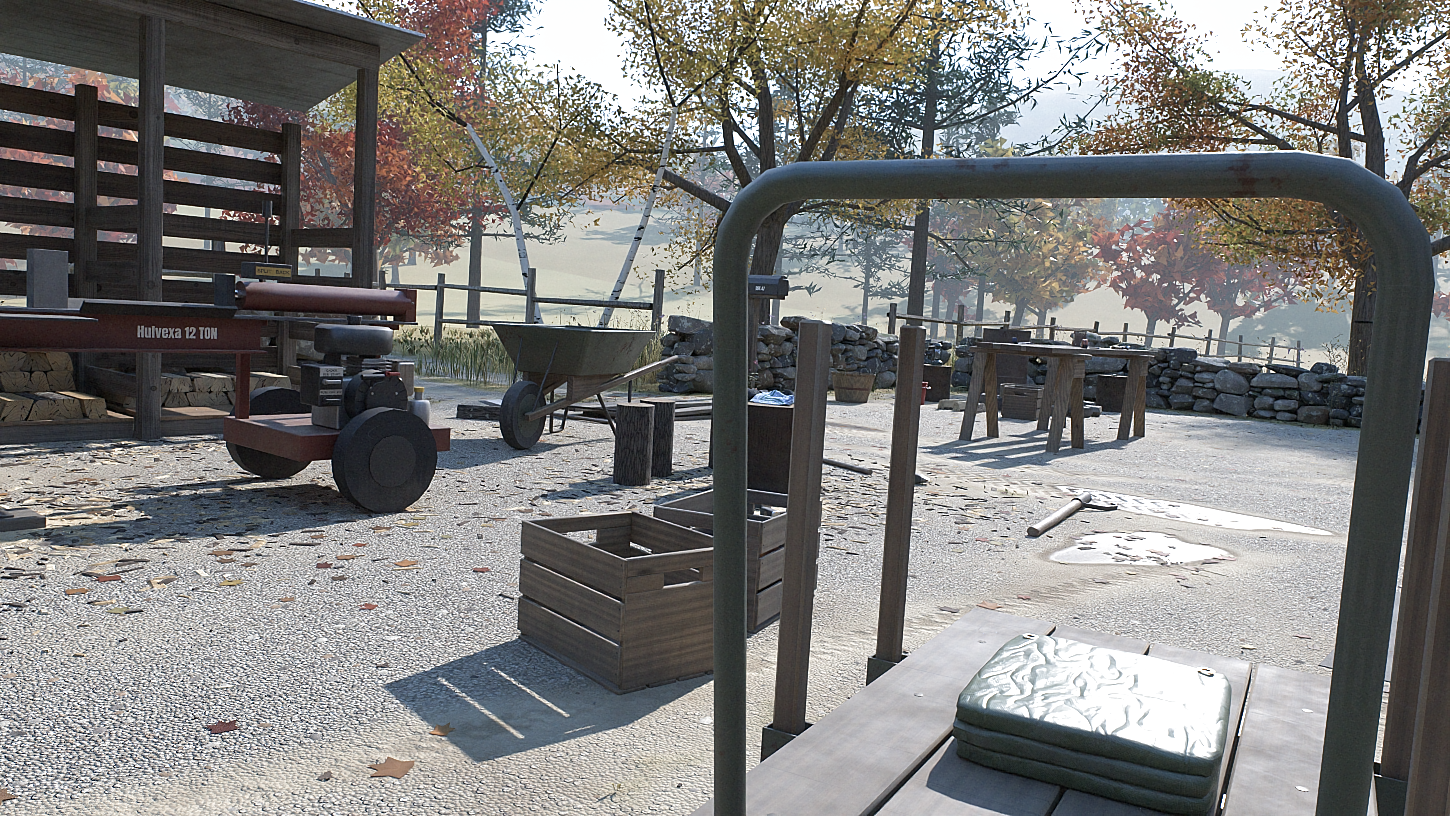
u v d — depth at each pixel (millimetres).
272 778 1767
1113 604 3251
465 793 1755
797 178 847
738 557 946
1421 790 954
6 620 2483
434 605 2810
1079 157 742
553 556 2435
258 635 2484
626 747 1977
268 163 6725
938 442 7497
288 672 2257
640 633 2259
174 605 2675
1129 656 1421
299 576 3014
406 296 4387
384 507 3943
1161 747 1116
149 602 2687
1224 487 6049
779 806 1076
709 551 2361
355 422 3867
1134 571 3729
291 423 4106
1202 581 3637
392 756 1878
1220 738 1154
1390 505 673
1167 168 708
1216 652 2811
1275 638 2981
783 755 1202
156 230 5324
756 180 873
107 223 5676
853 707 1365
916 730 1300
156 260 5339
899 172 804
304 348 7334
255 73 6348
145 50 5205
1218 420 11277
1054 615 3083
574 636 2367
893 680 1477
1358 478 686
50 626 2459
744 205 875
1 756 1787
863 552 3772
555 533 2429
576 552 2356
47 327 3426
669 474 5223
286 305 3996
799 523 1262
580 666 2379
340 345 3977
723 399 918
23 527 3349
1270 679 1583
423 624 2642
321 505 4022
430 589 2961
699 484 5028
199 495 4072
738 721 977
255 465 4441
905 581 1582
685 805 1759
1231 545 4318
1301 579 3762
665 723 2103
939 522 4438
